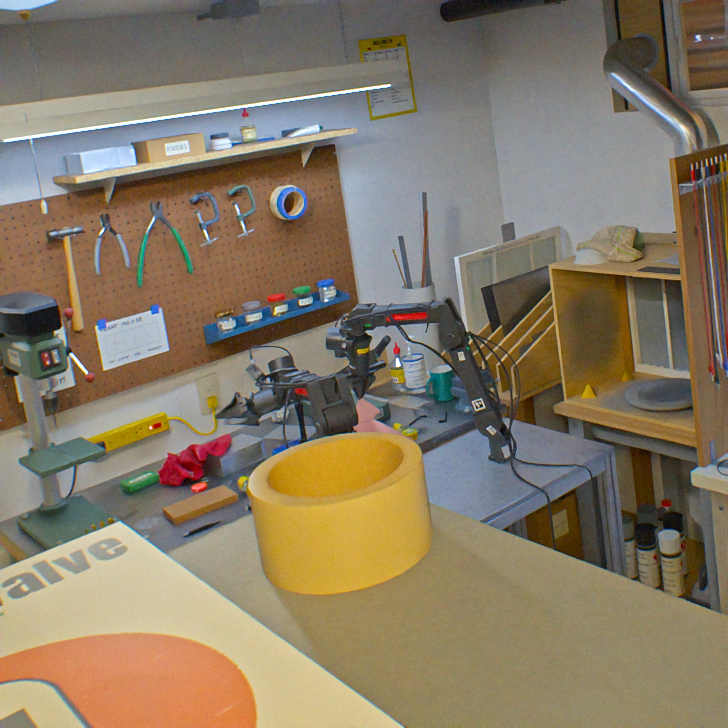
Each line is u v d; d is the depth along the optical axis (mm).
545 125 3588
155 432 2866
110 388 2777
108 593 437
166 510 2484
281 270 3144
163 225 2870
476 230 3748
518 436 2772
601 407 2979
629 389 3043
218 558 551
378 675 425
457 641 442
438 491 2483
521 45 3597
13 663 391
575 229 3580
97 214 2738
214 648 383
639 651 418
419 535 520
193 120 2951
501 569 499
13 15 2390
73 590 444
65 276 2683
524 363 3052
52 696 365
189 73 2938
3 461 2610
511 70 3659
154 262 2855
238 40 3045
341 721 329
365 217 3392
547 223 3679
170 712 346
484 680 412
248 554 551
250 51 3074
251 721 336
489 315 3292
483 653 431
